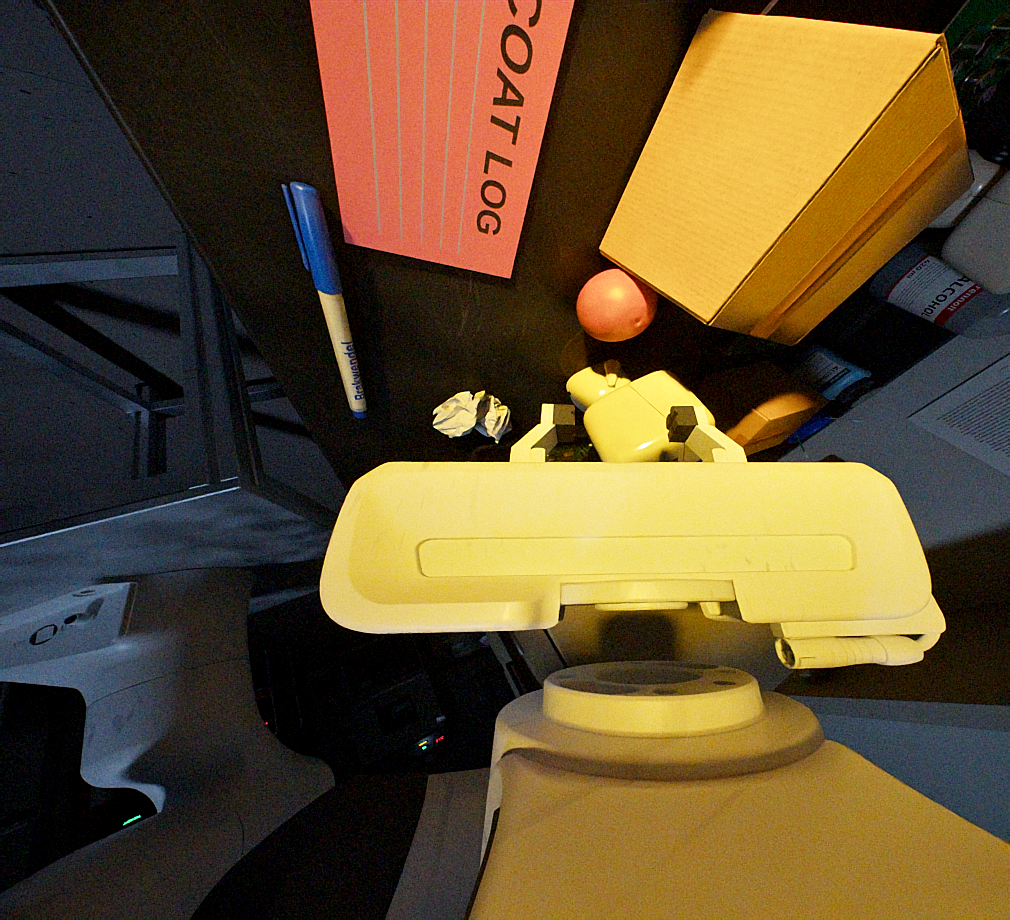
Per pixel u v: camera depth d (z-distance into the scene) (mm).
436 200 148
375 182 135
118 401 738
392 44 109
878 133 111
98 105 500
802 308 188
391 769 3298
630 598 90
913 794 51
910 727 634
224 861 283
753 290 156
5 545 274
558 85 135
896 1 158
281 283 152
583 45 128
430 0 105
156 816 291
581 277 214
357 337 188
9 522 286
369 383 216
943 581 518
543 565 109
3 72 452
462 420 252
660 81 147
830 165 116
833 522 120
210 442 360
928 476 490
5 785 1593
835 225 141
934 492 491
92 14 87
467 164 142
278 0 96
